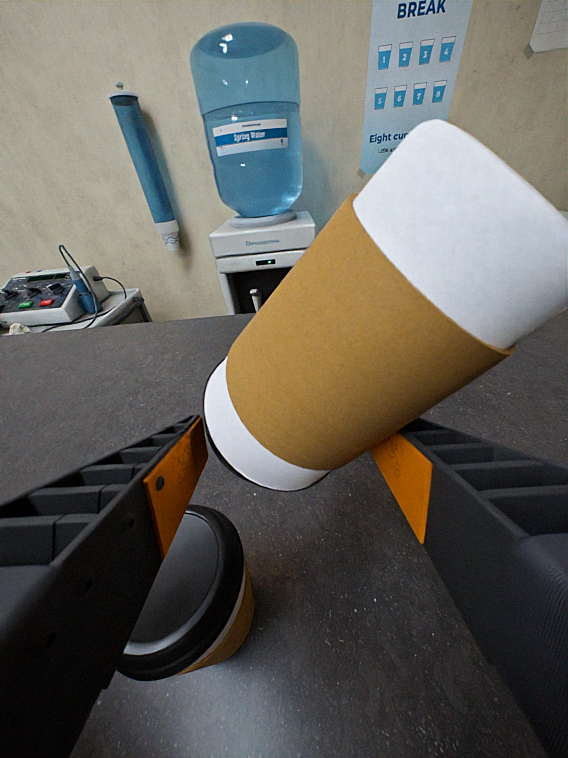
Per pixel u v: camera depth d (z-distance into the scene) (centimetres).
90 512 5.9
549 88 81.5
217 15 72.5
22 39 75.0
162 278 117.9
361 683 15.3
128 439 32.1
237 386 7.6
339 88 81.3
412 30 74.2
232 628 12.3
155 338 53.0
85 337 56.6
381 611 17.7
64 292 88.2
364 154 91.2
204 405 9.7
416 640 16.4
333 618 17.6
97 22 73.2
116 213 102.1
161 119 85.5
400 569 19.4
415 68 78.7
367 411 5.8
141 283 119.3
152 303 125.4
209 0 70.9
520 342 40.2
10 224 104.2
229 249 75.0
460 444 6.9
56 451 31.7
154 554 6.6
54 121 85.7
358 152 90.9
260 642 17.0
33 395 41.3
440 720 14.0
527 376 34.1
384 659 15.9
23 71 78.8
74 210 101.4
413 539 20.8
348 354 5.1
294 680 15.6
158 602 10.8
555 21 73.3
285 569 20.0
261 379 6.8
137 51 76.5
